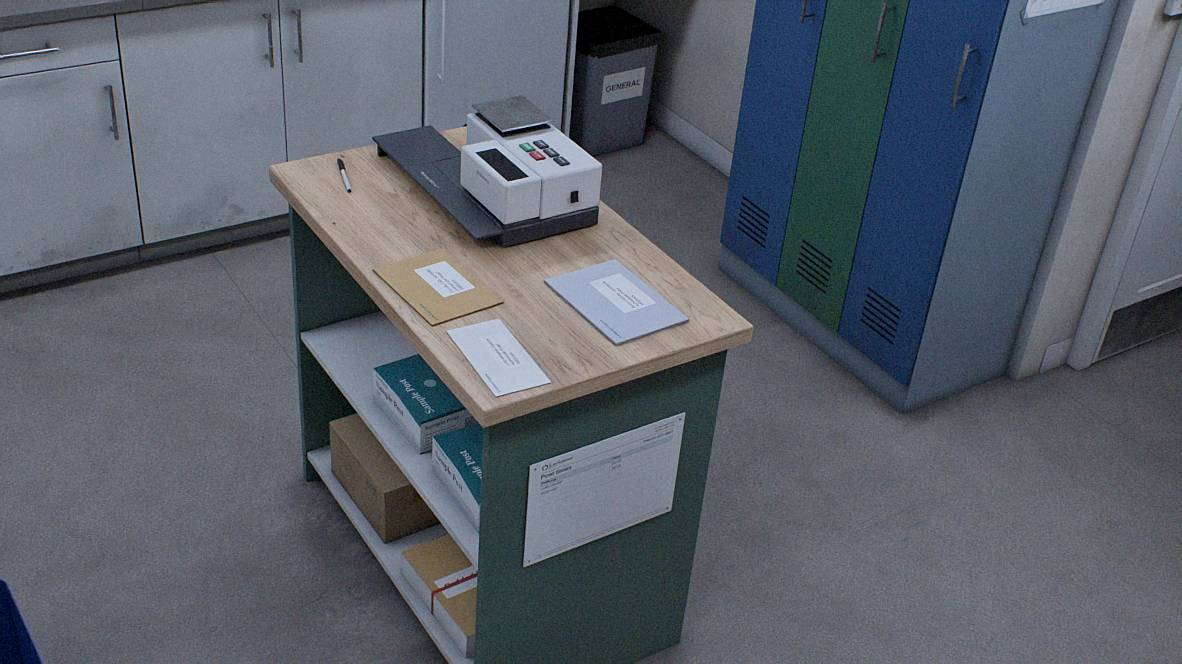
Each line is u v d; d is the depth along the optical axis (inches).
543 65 184.49
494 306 103.22
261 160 168.34
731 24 191.60
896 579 133.01
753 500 141.11
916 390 154.53
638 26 201.96
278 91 164.70
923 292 146.72
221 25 156.36
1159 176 152.40
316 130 170.40
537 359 97.93
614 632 117.23
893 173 146.04
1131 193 152.57
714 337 102.09
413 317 101.15
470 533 106.92
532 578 106.99
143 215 163.43
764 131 162.99
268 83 163.42
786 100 158.08
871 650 124.98
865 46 144.80
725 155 200.29
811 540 136.72
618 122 202.24
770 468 145.65
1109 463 150.97
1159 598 133.67
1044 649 126.78
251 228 175.88
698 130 204.47
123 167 158.82
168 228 166.18
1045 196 148.36
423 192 117.07
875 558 135.26
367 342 127.22
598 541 109.21
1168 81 145.05
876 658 124.21
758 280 172.48
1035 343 160.58
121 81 153.31
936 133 139.23
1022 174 143.77
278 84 164.22
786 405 155.25
